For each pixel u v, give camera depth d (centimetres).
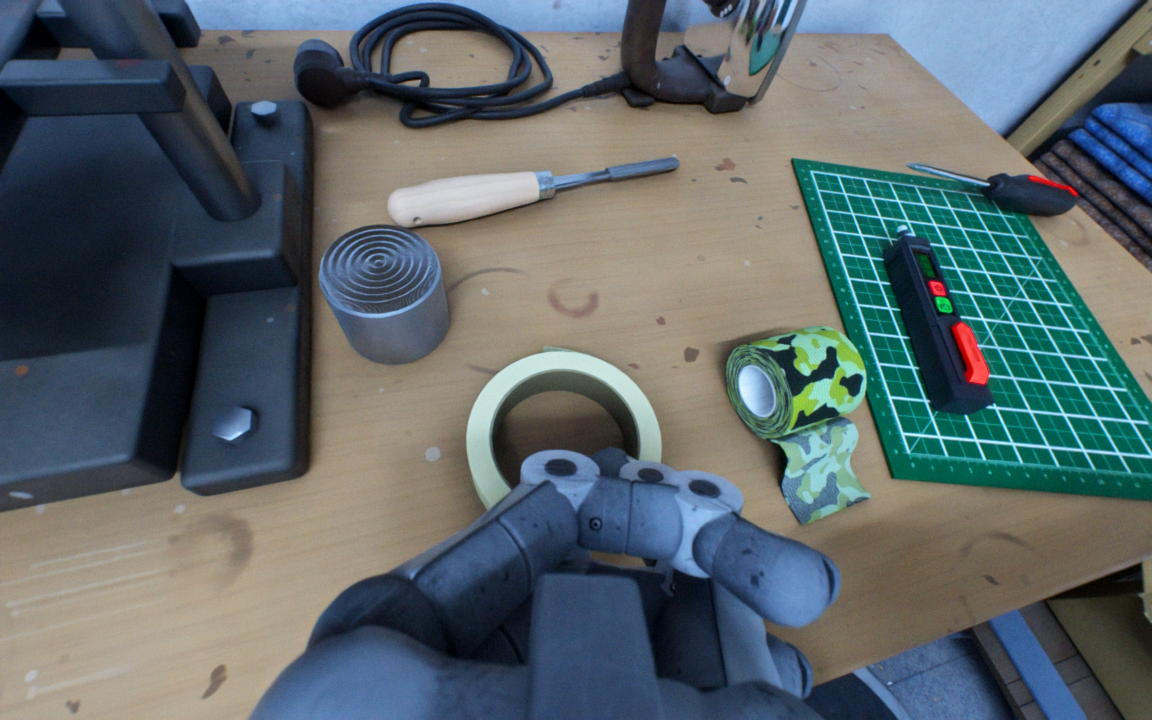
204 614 20.3
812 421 25.2
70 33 19.3
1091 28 70.9
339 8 45.4
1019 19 66.2
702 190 39.3
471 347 28.8
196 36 20.8
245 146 32.2
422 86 39.1
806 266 36.2
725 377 30.0
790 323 33.0
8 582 20.1
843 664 22.4
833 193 40.8
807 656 22.4
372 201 34.0
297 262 27.3
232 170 23.5
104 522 21.6
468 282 31.3
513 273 32.2
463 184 31.9
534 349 29.3
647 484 13.0
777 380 24.5
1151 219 71.8
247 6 43.6
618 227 35.8
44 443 18.4
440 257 32.1
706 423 28.1
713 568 11.9
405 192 30.8
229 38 42.1
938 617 24.0
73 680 18.7
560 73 45.9
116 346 20.8
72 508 21.8
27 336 20.6
